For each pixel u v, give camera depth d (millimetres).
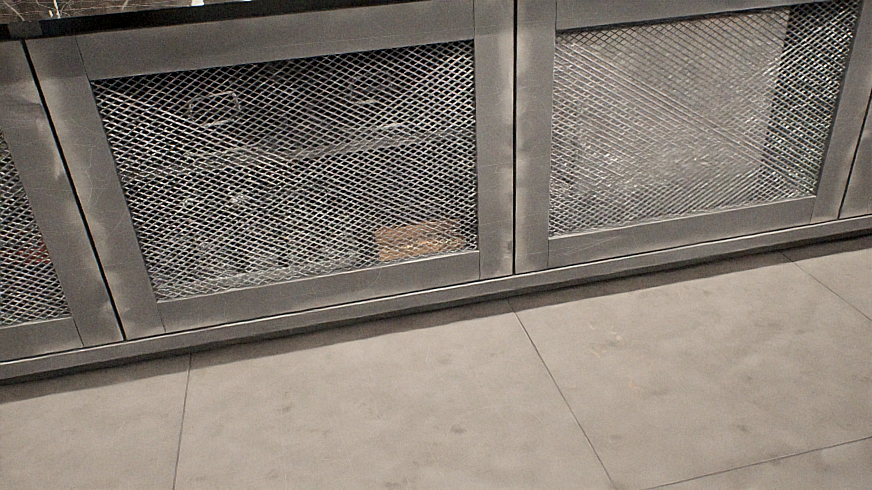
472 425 1066
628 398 1099
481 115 1098
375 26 995
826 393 1086
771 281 1363
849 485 932
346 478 988
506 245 1227
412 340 1259
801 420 1039
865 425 1024
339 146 1077
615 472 972
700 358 1174
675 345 1207
